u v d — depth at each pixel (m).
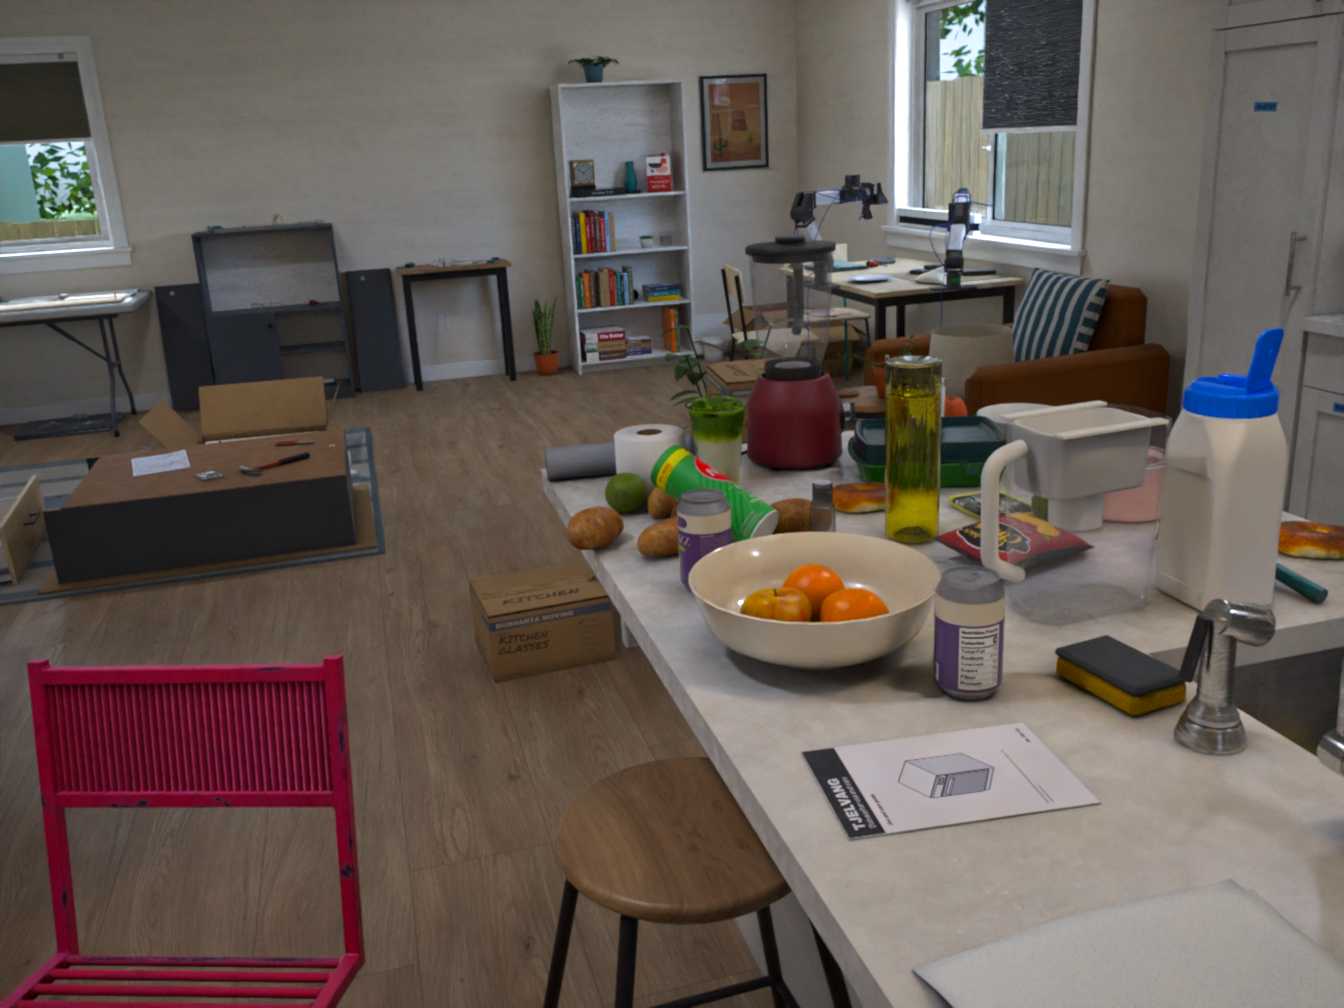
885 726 1.089
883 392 4.111
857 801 0.967
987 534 1.261
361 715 3.133
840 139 7.175
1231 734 1.008
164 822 2.675
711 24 7.486
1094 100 4.751
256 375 7.028
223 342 6.926
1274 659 1.256
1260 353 1.215
